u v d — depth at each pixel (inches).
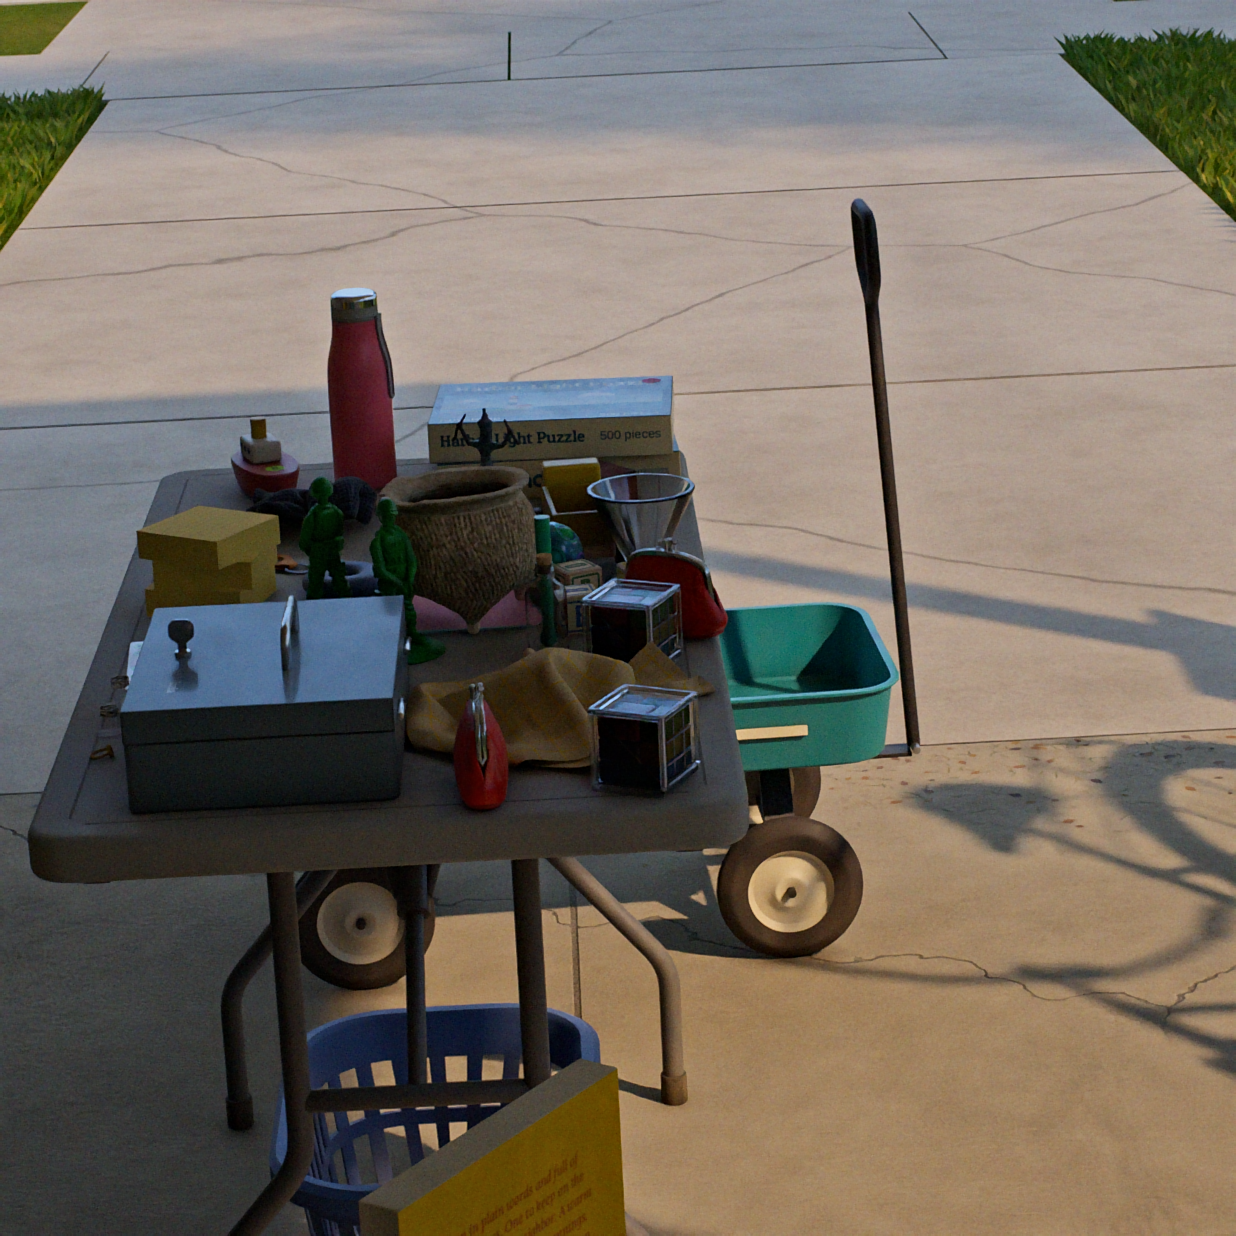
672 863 191.21
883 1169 154.59
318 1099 126.20
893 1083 163.05
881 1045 167.17
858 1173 154.32
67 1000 176.77
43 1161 159.13
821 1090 162.67
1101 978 173.63
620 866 191.13
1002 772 202.71
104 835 115.28
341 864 115.61
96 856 115.21
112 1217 153.46
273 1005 175.00
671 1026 160.73
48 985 178.74
